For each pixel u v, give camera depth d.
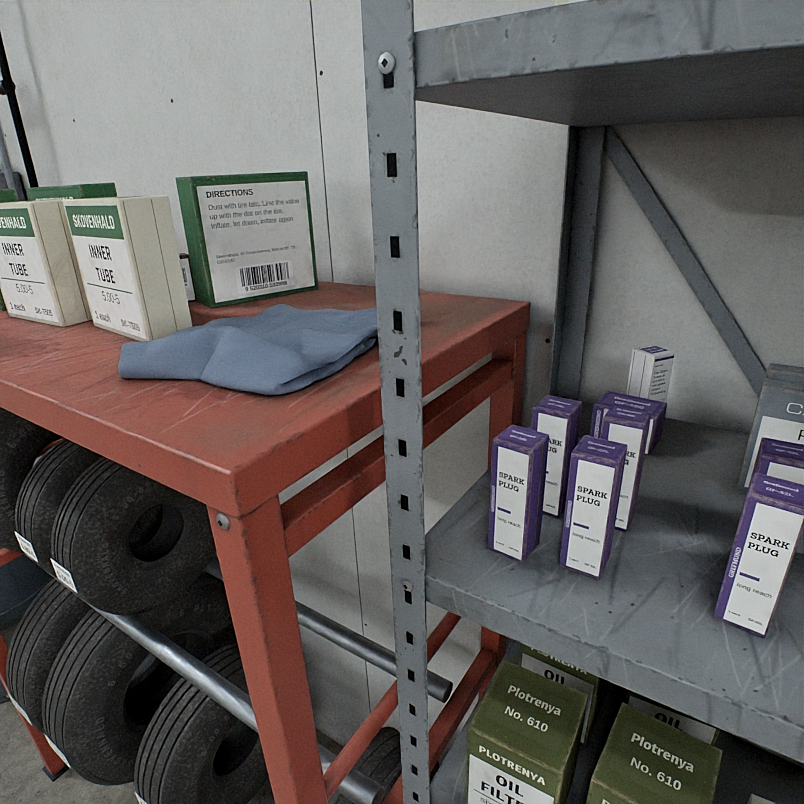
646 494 0.562
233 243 0.808
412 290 0.362
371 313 0.687
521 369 0.814
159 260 0.633
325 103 0.871
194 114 1.046
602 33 0.253
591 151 0.666
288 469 0.409
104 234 0.631
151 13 1.015
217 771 1.309
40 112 1.348
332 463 1.185
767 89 0.343
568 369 0.787
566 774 0.565
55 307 0.740
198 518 1.178
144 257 0.618
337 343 0.551
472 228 0.808
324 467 1.206
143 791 1.158
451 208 0.815
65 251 0.732
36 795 1.516
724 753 0.690
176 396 0.491
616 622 0.406
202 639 1.538
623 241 0.697
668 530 0.505
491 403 0.835
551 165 0.713
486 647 1.037
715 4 0.225
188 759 1.144
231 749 1.379
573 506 0.436
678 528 0.507
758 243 0.615
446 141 0.782
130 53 1.086
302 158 0.938
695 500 0.548
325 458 0.445
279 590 0.433
